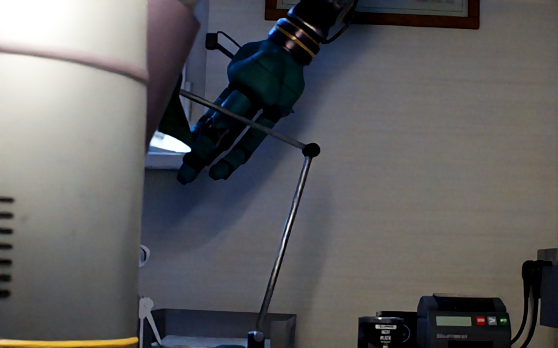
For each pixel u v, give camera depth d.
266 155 2.476
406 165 2.470
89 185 1.030
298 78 2.055
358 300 2.451
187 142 1.882
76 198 1.018
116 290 1.062
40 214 0.993
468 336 1.921
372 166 2.471
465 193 2.464
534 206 2.460
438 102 2.479
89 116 1.031
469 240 2.457
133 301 1.103
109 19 1.052
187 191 2.472
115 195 1.061
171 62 1.158
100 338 1.039
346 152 2.474
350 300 2.451
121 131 1.070
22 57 0.989
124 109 1.074
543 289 2.196
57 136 1.006
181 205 2.470
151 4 1.123
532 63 2.483
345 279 2.454
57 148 1.005
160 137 1.974
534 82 2.480
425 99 2.480
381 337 1.978
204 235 2.465
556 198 2.461
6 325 0.972
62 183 1.008
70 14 1.017
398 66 2.486
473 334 1.921
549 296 2.139
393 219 2.462
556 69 2.481
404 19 2.475
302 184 1.979
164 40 1.139
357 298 2.451
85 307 1.023
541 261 2.261
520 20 2.490
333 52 2.490
